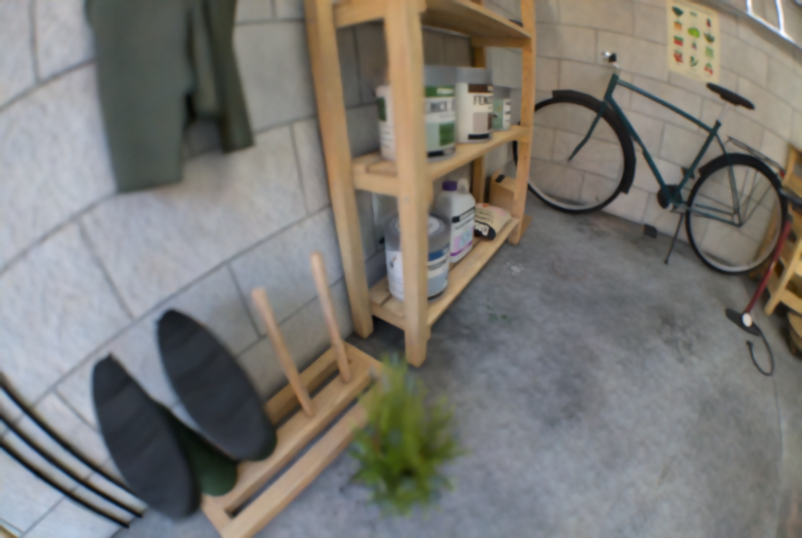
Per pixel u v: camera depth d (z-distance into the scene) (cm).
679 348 78.8
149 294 47.6
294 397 80.8
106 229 37.6
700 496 39.5
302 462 65.1
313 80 57.2
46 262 29.9
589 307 101.9
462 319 104.5
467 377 85.9
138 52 25.9
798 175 48.6
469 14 56.0
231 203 55.6
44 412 31.9
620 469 55.2
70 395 36.8
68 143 27.3
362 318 96.1
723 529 27.9
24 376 28.2
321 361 89.6
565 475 58.5
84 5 17.2
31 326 29.1
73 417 37.5
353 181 72.8
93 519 40.5
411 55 42.8
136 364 48.3
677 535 35.0
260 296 50.3
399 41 41.5
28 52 14.1
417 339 82.7
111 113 27.7
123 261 41.7
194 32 26.9
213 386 35.2
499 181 141.5
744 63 49.2
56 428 34.1
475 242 116.5
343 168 68.7
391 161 68.9
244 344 69.7
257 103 51.1
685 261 117.9
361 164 68.9
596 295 106.5
